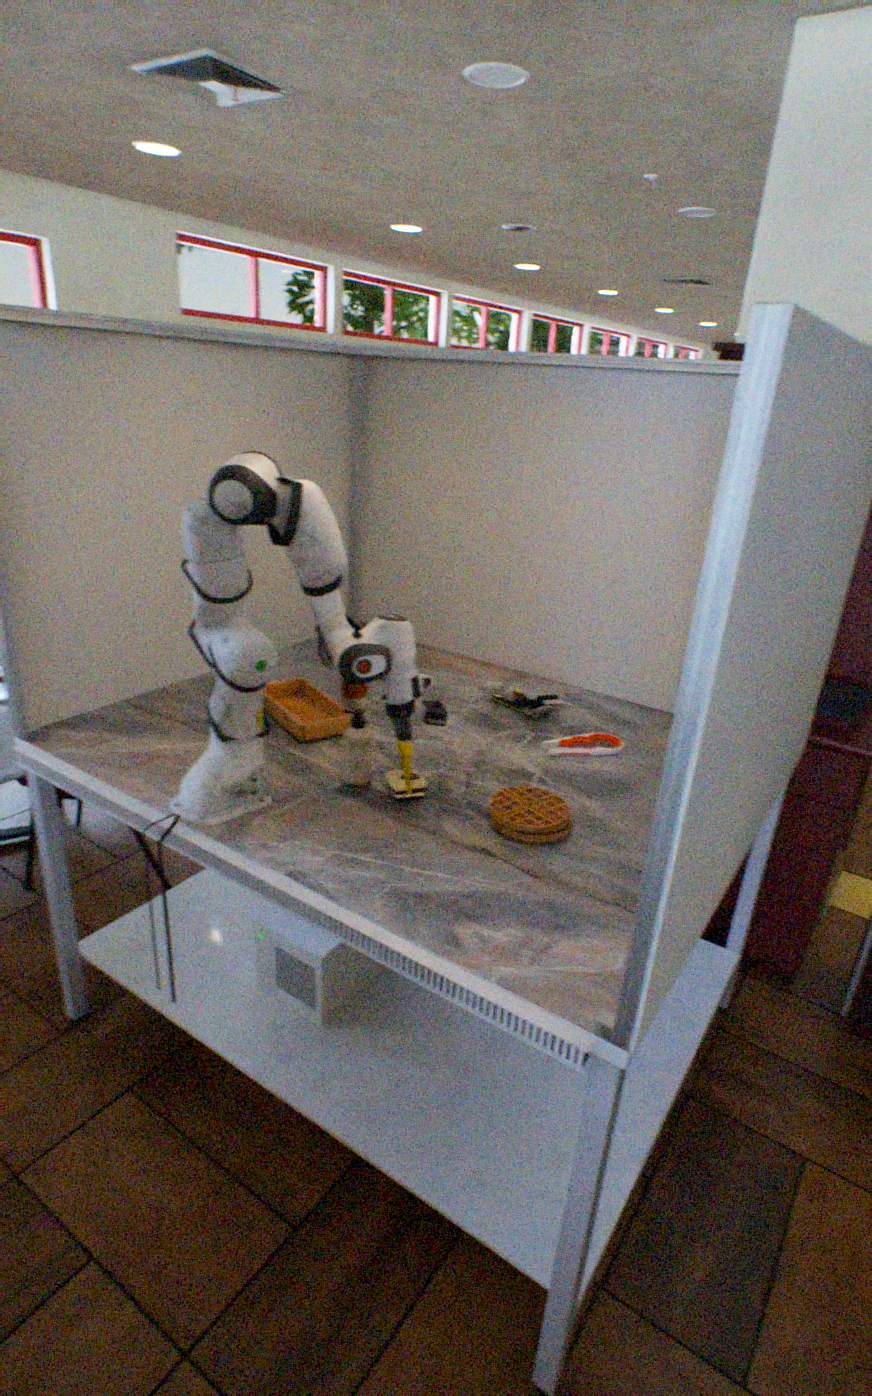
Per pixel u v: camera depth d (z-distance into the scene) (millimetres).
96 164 4488
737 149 3440
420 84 2931
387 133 3550
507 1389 1487
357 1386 1478
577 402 2179
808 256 2373
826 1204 1872
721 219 4804
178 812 1602
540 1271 1464
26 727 1876
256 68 2883
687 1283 1685
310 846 1531
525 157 3778
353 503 2698
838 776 2244
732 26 2309
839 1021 2432
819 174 2300
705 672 879
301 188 4738
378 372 2517
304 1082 1820
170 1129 1946
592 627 2354
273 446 2339
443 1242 1733
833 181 2286
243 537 2336
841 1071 2249
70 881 2837
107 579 1991
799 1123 2078
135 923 2295
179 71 2948
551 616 2422
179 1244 1694
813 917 2409
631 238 5586
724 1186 1898
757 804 1546
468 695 2319
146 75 2973
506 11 2311
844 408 1142
